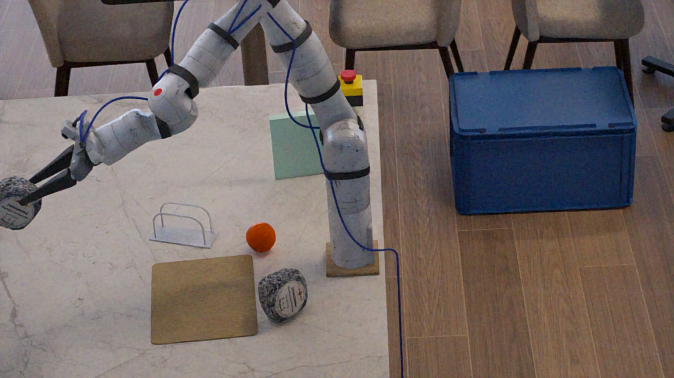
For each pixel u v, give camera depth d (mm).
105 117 3884
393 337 4512
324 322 3135
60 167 2969
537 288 4668
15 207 2943
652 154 5261
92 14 5368
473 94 5045
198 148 3731
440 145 5388
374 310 3159
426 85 5748
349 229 3209
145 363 3054
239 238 3403
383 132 5483
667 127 5375
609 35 5166
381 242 3359
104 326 3162
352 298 3197
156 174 3644
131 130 2861
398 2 5301
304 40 2990
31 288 3287
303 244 3370
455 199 5029
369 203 3211
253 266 3312
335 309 3169
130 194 3577
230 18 2870
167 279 3285
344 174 3127
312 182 3576
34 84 5938
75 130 2883
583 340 4444
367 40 5190
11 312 3218
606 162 4910
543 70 5143
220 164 3665
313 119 3521
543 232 4912
